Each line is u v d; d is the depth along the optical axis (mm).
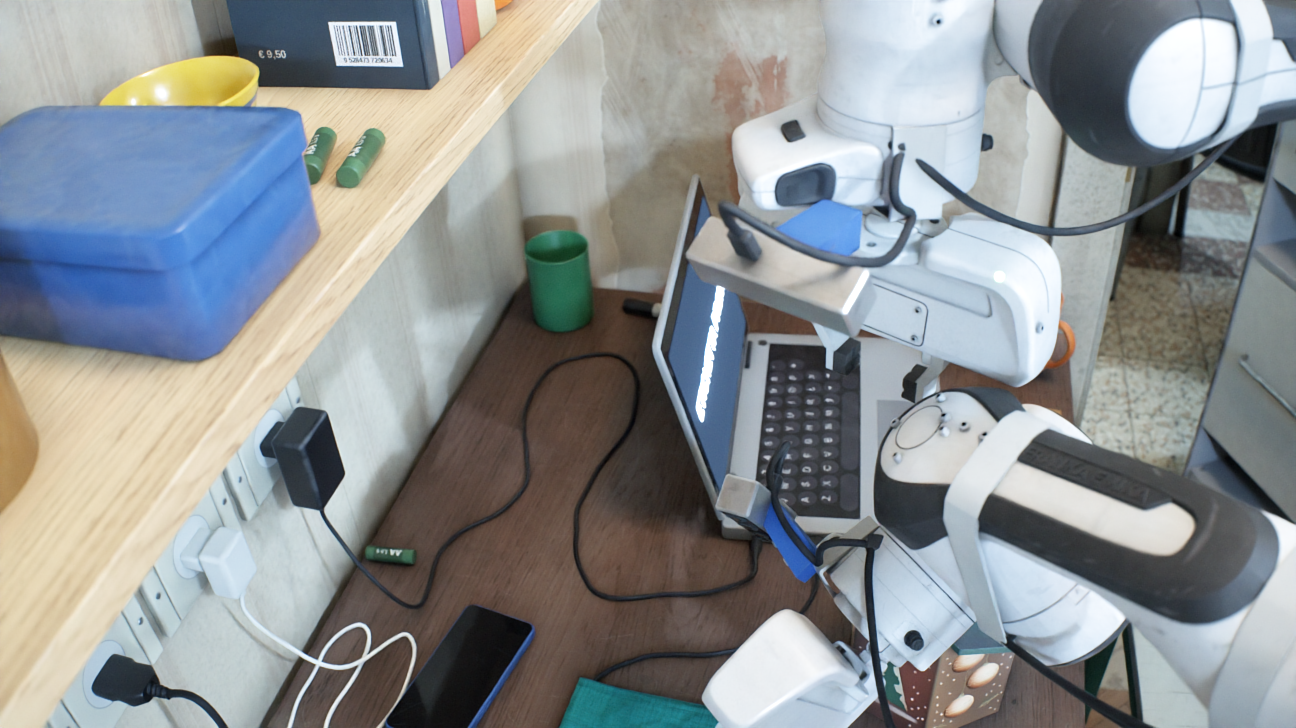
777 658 642
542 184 1444
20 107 605
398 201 608
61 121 565
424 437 1250
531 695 955
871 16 516
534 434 1233
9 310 508
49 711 363
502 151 1383
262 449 904
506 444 1222
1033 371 597
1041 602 587
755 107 1308
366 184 626
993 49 551
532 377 1314
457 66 758
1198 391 2365
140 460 444
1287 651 398
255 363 495
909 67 528
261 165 507
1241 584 415
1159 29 437
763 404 1224
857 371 1261
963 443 568
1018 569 578
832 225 549
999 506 526
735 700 638
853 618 698
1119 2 443
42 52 615
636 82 1325
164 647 803
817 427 1189
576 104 1362
